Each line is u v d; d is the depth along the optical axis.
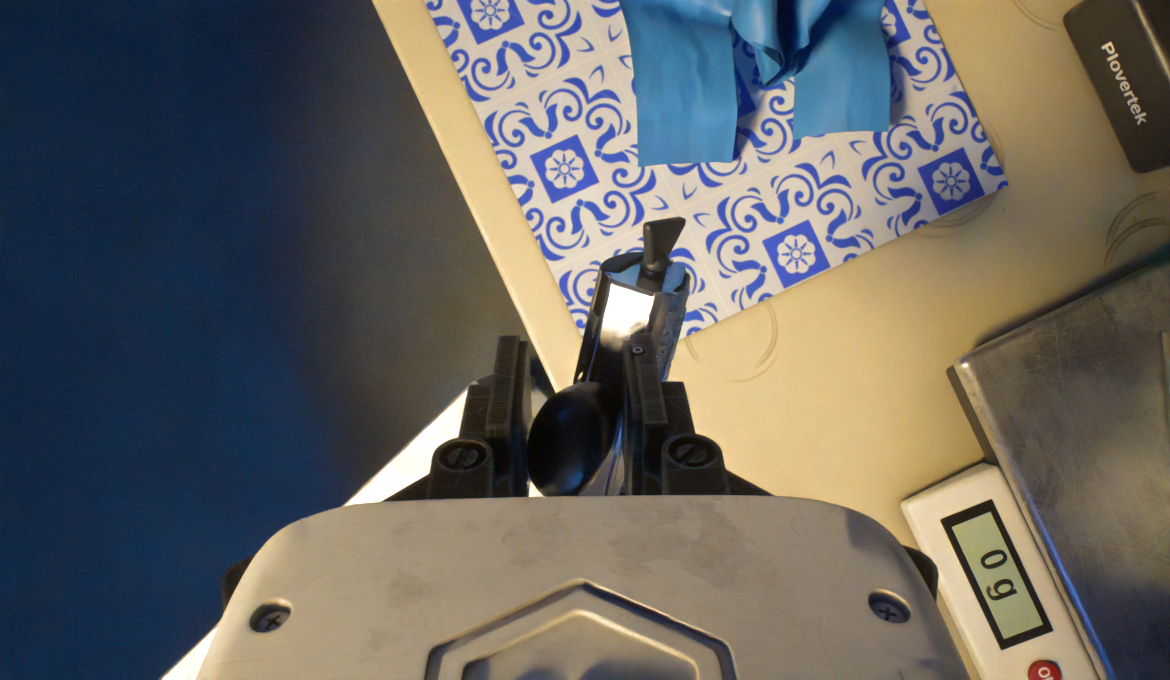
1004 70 0.461
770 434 0.453
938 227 0.458
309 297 1.341
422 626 0.102
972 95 0.460
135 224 1.336
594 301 0.204
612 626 0.102
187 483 1.330
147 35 1.342
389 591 0.107
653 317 0.195
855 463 0.454
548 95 0.451
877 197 0.455
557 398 0.176
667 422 0.160
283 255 1.341
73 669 1.320
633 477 0.168
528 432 0.189
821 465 0.454
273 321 1.339
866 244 0.454
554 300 0.451
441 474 0.151
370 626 0.102
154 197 1.337
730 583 0.107
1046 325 0.418
